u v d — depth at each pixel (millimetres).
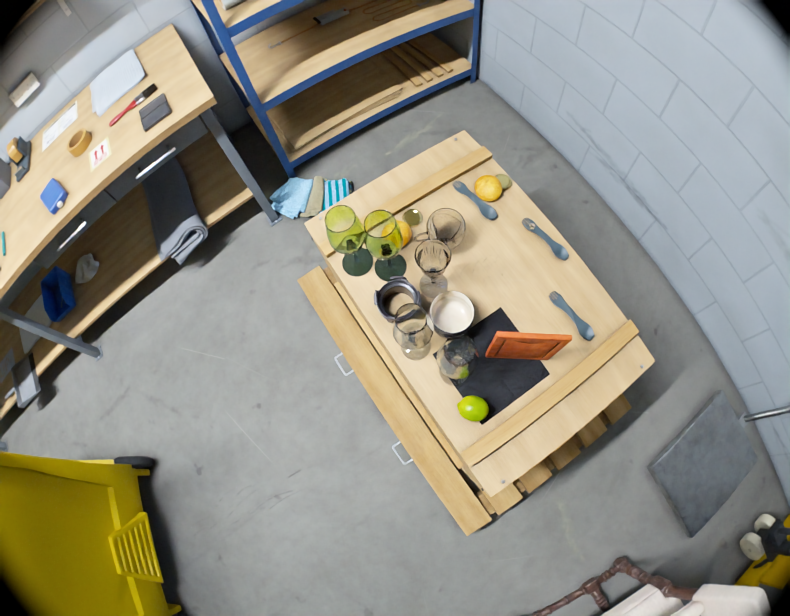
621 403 1541
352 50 1622
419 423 1593
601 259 1844
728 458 1443
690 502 1415
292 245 1980
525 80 1864
